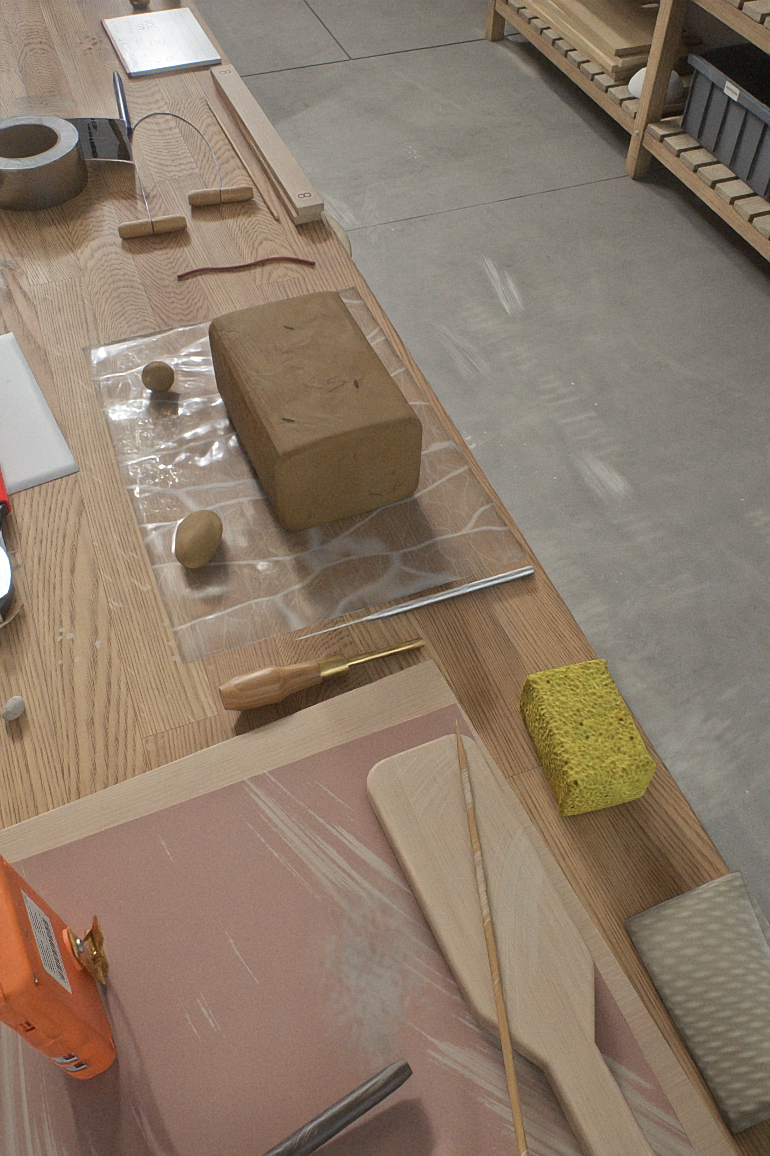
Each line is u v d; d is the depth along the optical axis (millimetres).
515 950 431
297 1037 421
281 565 615
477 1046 419
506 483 1777
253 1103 405
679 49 2478
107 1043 402
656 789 519
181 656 570
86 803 500
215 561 616
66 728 539
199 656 570
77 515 640
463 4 3148
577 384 1955
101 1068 406
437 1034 422
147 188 900
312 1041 420
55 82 1034
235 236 851
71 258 827
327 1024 424
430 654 573
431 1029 423
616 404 1918
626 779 484
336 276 814
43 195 866
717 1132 408
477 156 2529
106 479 661
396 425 592
